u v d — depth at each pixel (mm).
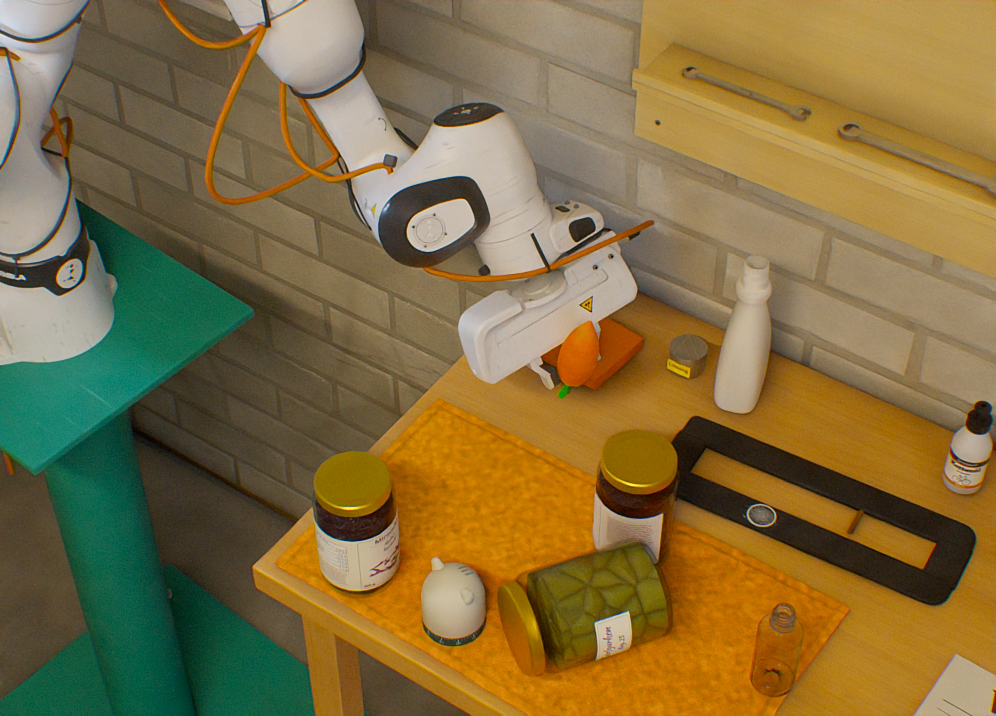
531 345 1780
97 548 2228
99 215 2167
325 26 1568
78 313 1960
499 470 1855
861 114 1696
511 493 1831
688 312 2050
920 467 1861
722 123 1704
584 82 1925
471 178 1674
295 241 2449
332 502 1635
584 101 1942
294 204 2404
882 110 1683
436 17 2010
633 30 1842
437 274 1707
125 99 2491
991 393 1843
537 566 1758
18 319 1936
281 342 2634
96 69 2497
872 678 1661
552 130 2005
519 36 1943
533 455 1871
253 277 2571
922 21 1596
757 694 1643
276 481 2916
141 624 2359
